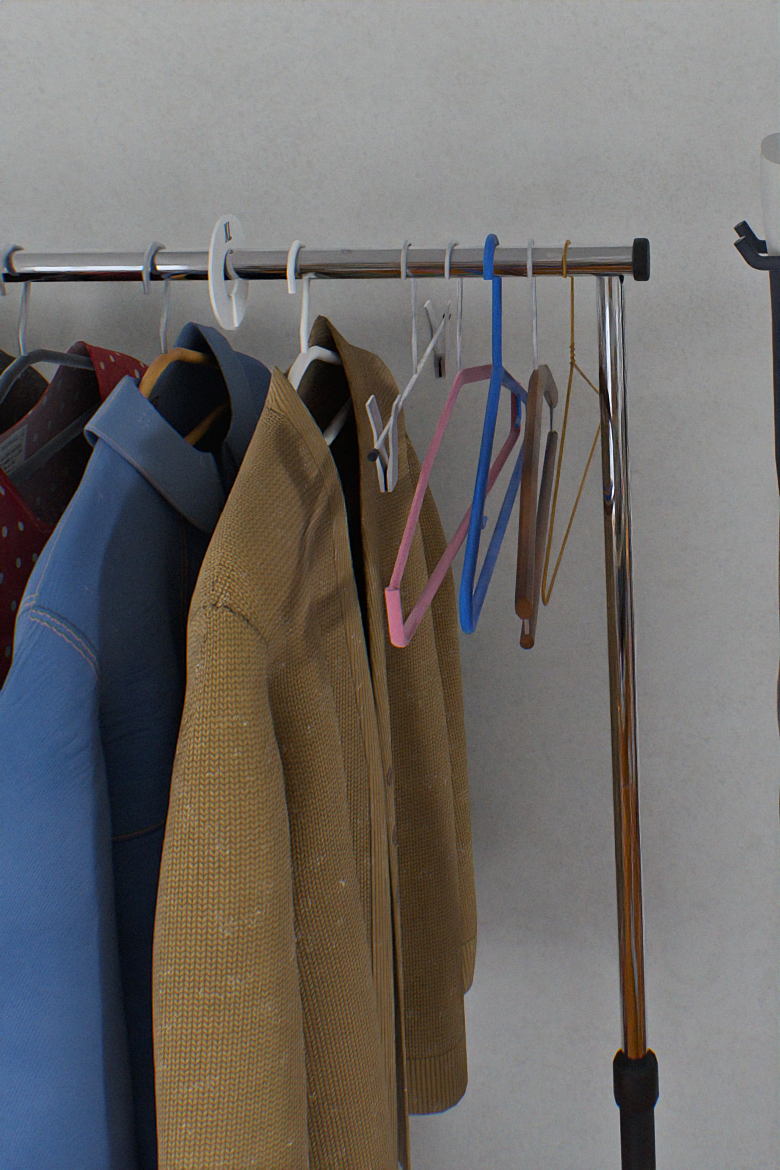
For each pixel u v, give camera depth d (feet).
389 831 4.427
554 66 4.987
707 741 5.531
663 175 5.045
